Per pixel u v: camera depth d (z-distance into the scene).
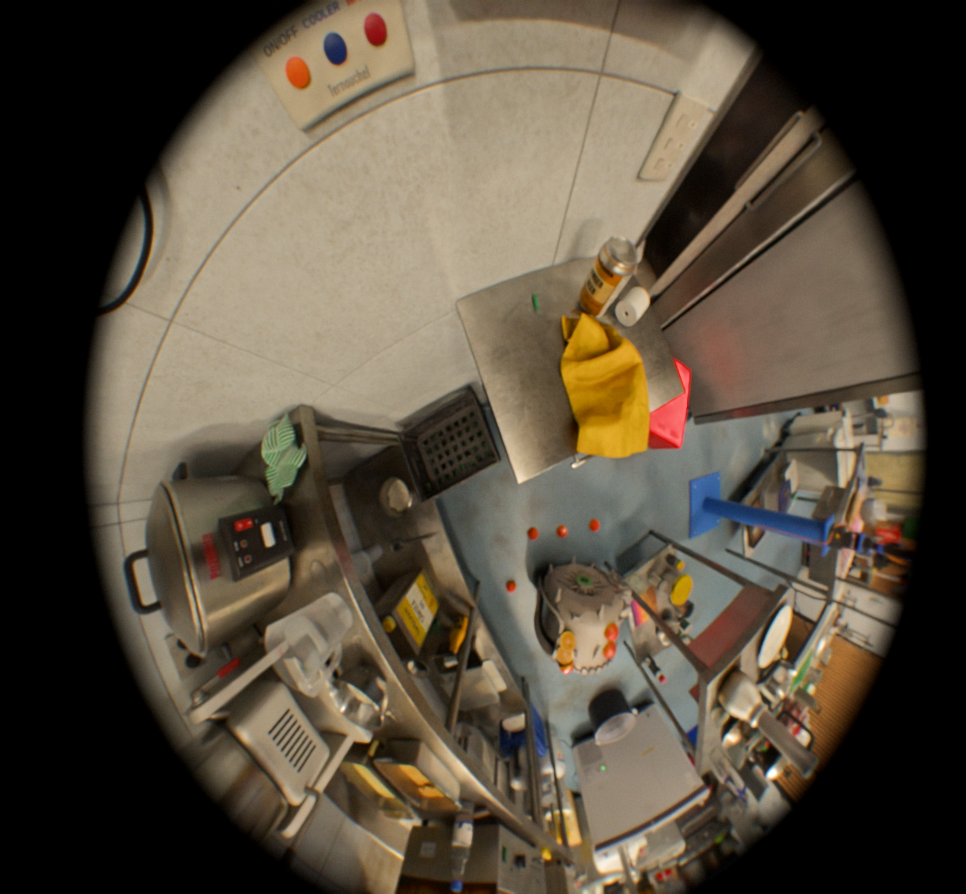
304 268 0.145
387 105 0.069
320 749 0.173
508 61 0.063
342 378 0.358
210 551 0.142
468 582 1.195
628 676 1.160
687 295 0.794
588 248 0.323
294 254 0.126
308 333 0.220
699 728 0.320
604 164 0.166
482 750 0.939
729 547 1.201
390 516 0.878
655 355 0.335
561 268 0.341
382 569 0.950
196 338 0.095
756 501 0.967
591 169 0.172
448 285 0.299
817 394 0.338
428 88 0.069
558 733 1.134
